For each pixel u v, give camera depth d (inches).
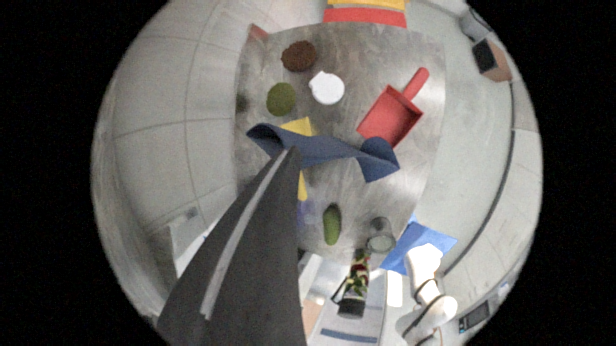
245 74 11.20
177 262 7.17
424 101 8.43
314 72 11.18
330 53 9.96
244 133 14.33
